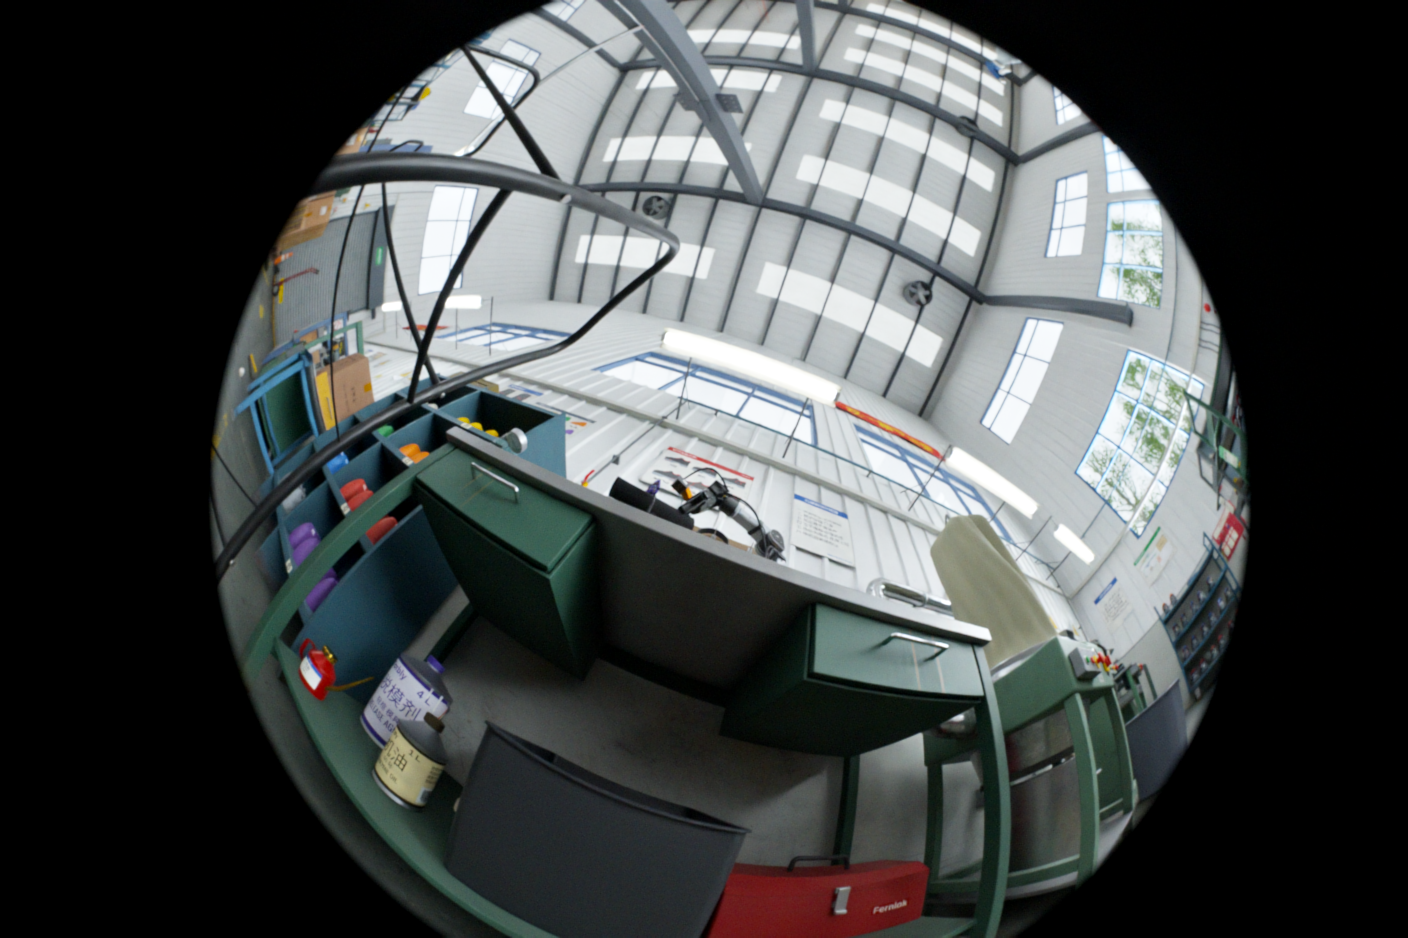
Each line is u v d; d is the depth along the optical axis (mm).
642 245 7034
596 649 725
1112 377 1598
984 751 289
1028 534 3275
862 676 384
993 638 689
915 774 654
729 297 7736
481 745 196
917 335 6774
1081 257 1491
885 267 6029
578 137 4041
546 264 7127
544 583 401
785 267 6860
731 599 538
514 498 461
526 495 477
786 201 5696
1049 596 1996
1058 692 306
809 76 2369
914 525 2162
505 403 1129
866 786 627
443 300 218
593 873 124
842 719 456
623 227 6659
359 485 506
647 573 554
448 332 3315
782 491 1956
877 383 7873
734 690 736
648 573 553
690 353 1777
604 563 573
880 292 6360
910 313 6495
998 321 4706
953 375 6780
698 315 8174
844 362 7866
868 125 3347
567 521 466
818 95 2966
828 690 388
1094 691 256
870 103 2682
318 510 338
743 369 1770
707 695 763
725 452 2155
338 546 209
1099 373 1872
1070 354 2503
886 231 5412
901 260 5753
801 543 1556
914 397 7699
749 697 580
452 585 718
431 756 173
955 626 485
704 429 2337
